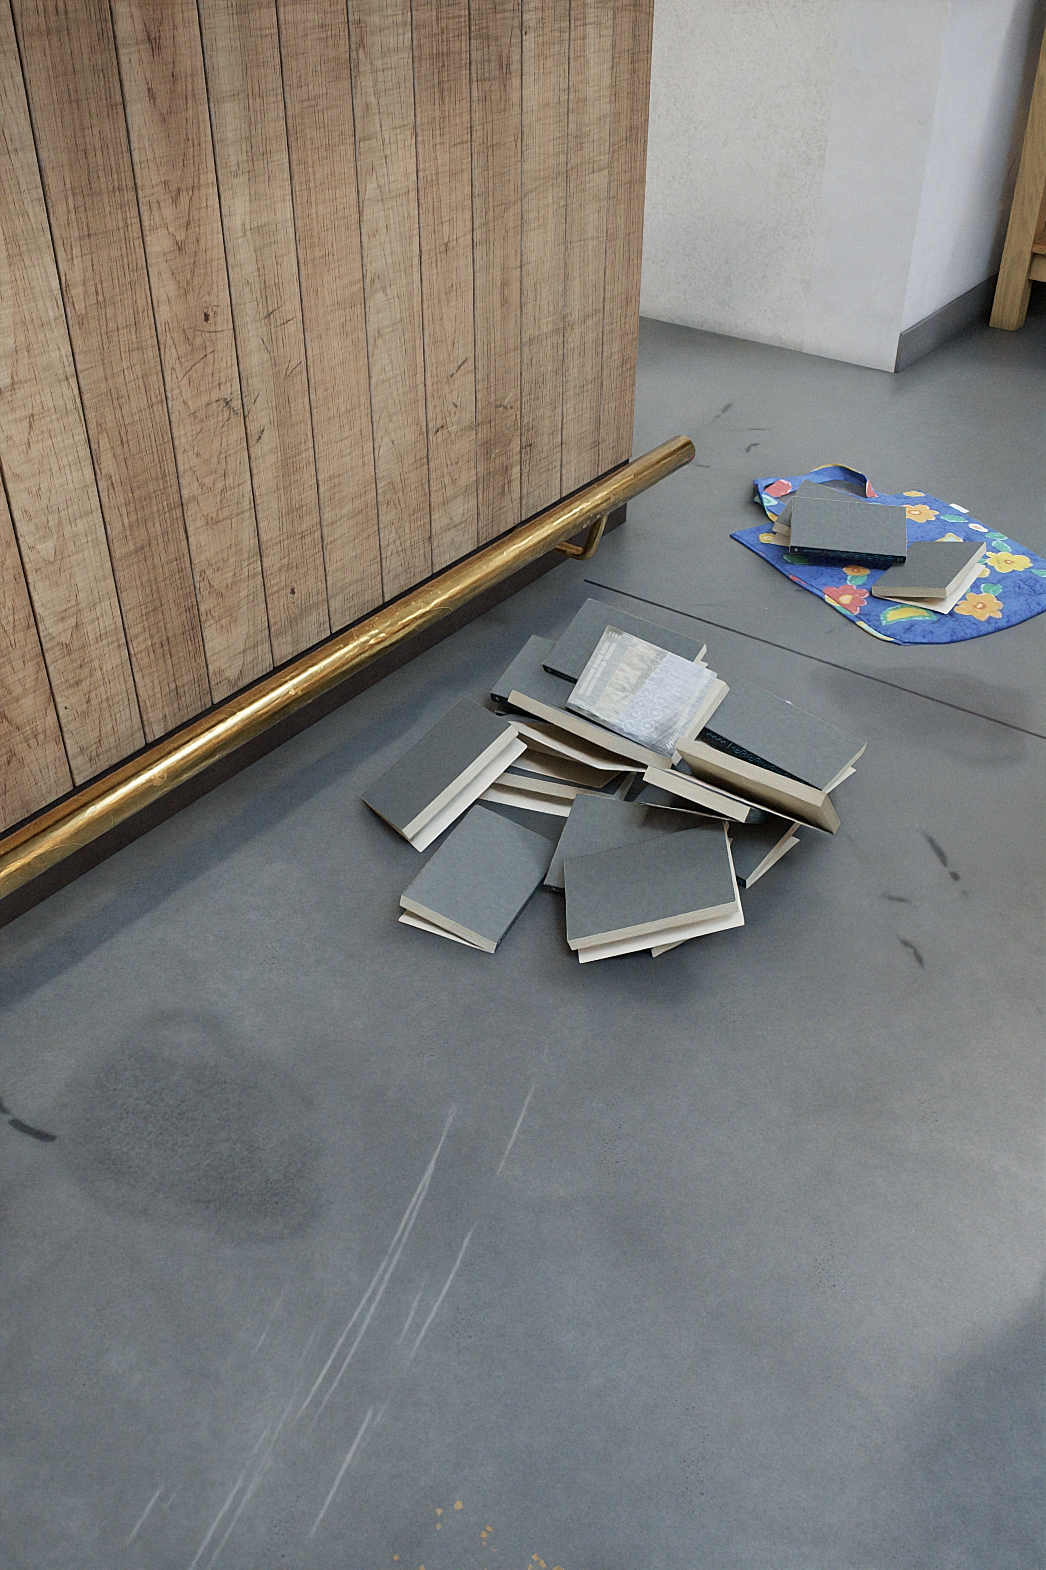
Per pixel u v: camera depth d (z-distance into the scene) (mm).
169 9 1132
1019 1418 944
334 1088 1194
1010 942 1344
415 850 1463
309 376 1432
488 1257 1055
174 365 1278
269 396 1394
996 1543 873
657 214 2818
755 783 1376
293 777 1571
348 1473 915
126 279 1198
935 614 1851
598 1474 915
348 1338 998
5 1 1013
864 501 2106
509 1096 1187
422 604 1480
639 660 1538
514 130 1556
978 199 2728
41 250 1118
